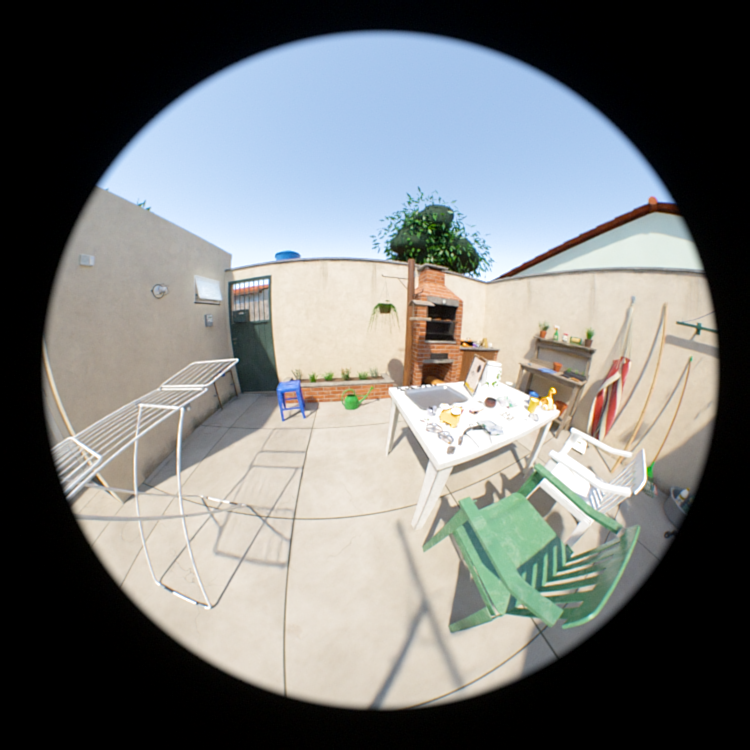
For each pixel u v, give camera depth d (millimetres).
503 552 232
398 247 5282
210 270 1518
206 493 708
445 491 1052
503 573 175
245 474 1025
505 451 1379
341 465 1330
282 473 1142
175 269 899
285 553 541
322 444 1579
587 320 1154
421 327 2346
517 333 2403
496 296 2760
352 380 2772
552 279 1543
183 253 937
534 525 369
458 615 237
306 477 1151
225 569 306
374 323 2754
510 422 788
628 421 615
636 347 551
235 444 1334
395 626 230
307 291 2358
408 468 1317
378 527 799
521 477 1020
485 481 1080
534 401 829
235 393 2431
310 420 1986
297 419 1978
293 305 2371
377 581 465
